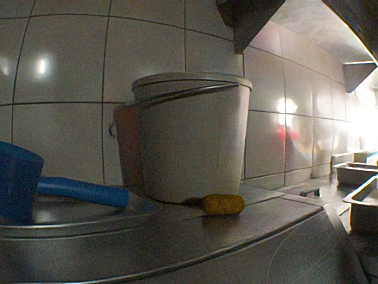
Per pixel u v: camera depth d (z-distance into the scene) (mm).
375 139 1640
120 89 530
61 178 289
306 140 926
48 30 425
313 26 774
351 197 406
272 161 811
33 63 418
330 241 281
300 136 900
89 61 488
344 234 309
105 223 255
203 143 363
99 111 508
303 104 907
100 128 512
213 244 235
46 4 407
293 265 234
